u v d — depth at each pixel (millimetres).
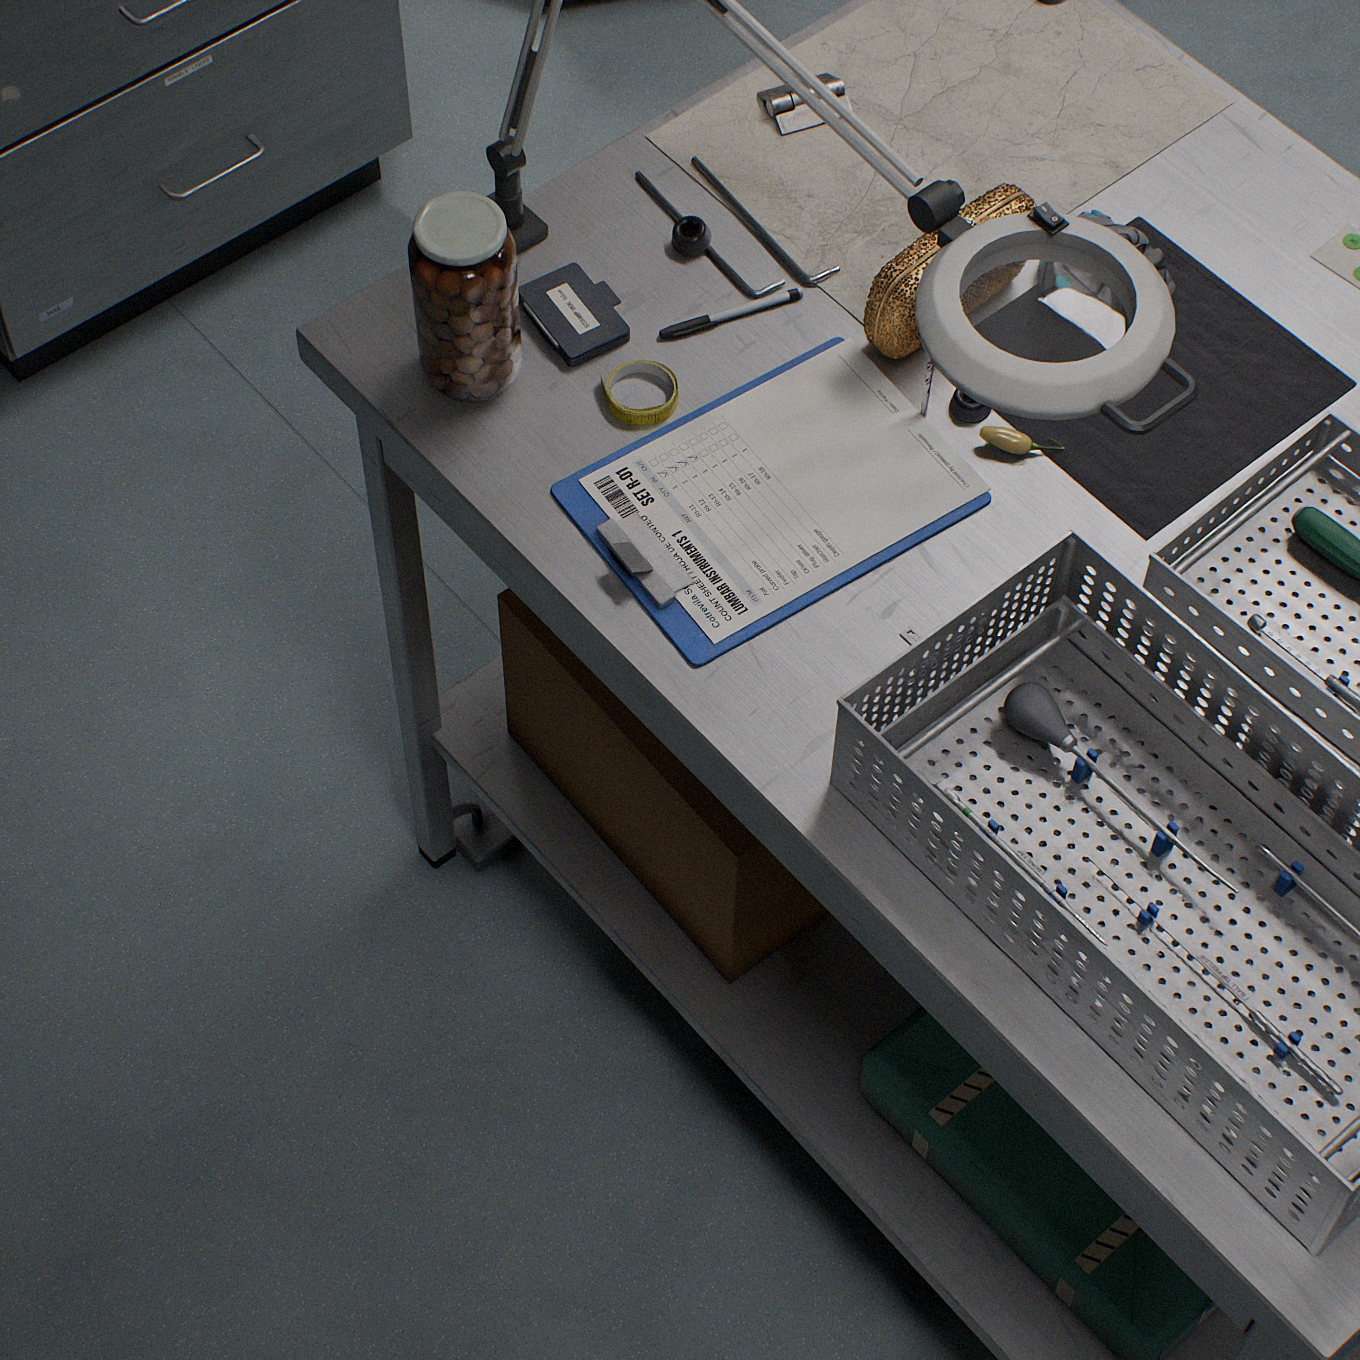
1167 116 2479
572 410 2257
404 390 2267
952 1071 2529
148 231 3343
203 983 2958
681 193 2412
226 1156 2837
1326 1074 1884
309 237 3634
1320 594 2156
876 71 2508
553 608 2170
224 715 3169
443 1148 2846
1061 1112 1903
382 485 2445
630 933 2686
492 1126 2862
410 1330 2728
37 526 3331
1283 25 3918
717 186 2408
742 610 2129
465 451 2229
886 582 2155
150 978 2960
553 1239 2788
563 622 2169
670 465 2217
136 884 3031
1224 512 2179
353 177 3659
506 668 2710
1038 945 1929
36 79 3049
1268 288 2354
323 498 3367
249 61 3267
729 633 2116
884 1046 2547
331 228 3645
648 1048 2920
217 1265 2766
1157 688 2046
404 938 2995
